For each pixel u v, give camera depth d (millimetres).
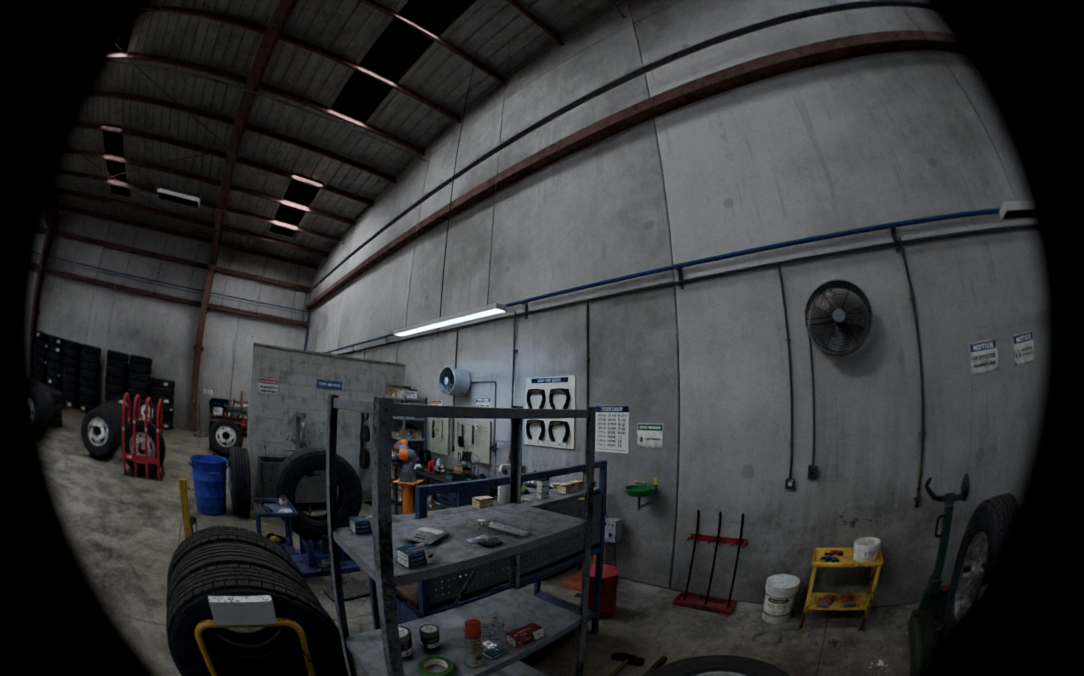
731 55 3453
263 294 12920
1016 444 1059
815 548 2285
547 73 5796
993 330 1459
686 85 3672
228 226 10377
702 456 3271
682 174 3829
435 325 4842
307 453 3322
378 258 8997
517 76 6429
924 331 2009
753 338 3120
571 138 4842
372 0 4366
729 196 3426
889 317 2258
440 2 4678
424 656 950
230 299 11627
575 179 4934
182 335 10188
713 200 3547
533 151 5654
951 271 1824
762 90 3187
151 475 4090
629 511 3673
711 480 3163
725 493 3044
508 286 5520
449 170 7462
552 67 5733
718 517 3036
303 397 5725
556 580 3545
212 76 4669
